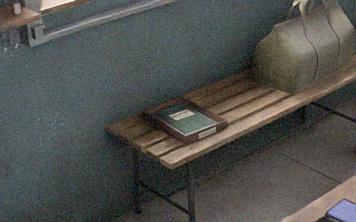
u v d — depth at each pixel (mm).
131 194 3030
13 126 2530
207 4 2950
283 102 2912
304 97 2945
